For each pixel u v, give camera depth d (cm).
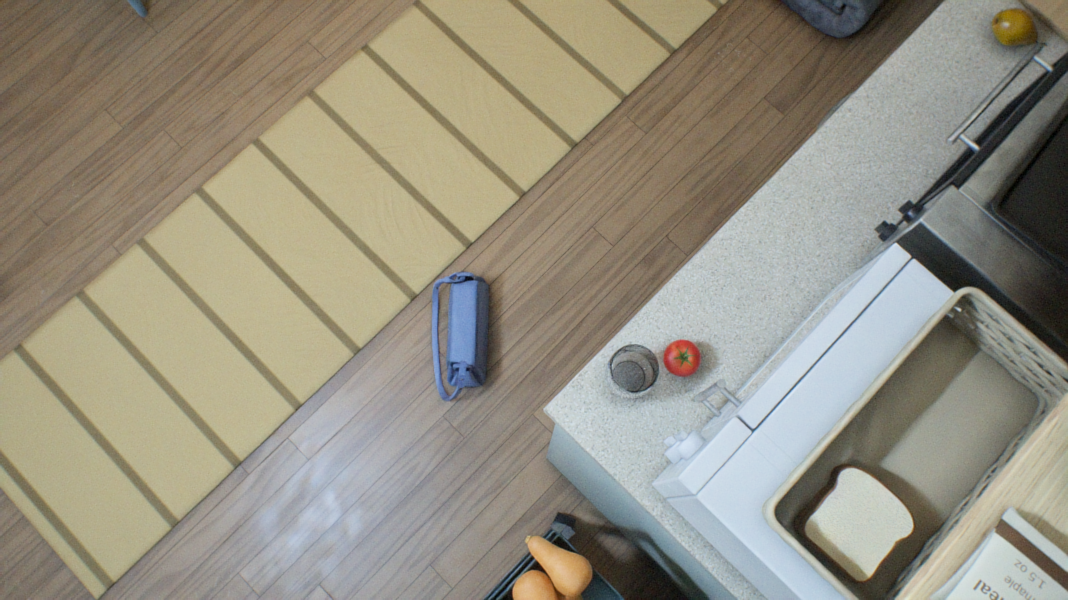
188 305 231.0
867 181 144.4
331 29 251.8
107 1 253.4
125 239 235.8
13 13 252.1
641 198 240.1
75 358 227.1
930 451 107.4
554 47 250.5
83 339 228.3
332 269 233.8
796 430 108.4
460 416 225.0
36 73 247.6
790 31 253.0
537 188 240.5
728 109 246.8
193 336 229.0
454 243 235.5
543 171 240.8
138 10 248.7
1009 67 149.7
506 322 231.2
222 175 239.6
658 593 214.9
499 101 246.2
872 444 107.5
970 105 147.9
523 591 136.7
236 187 238.8
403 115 244.9
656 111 246.5
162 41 250.4
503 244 236.5
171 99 246.0
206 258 234.2
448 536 217.7
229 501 219.3
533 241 236.8
